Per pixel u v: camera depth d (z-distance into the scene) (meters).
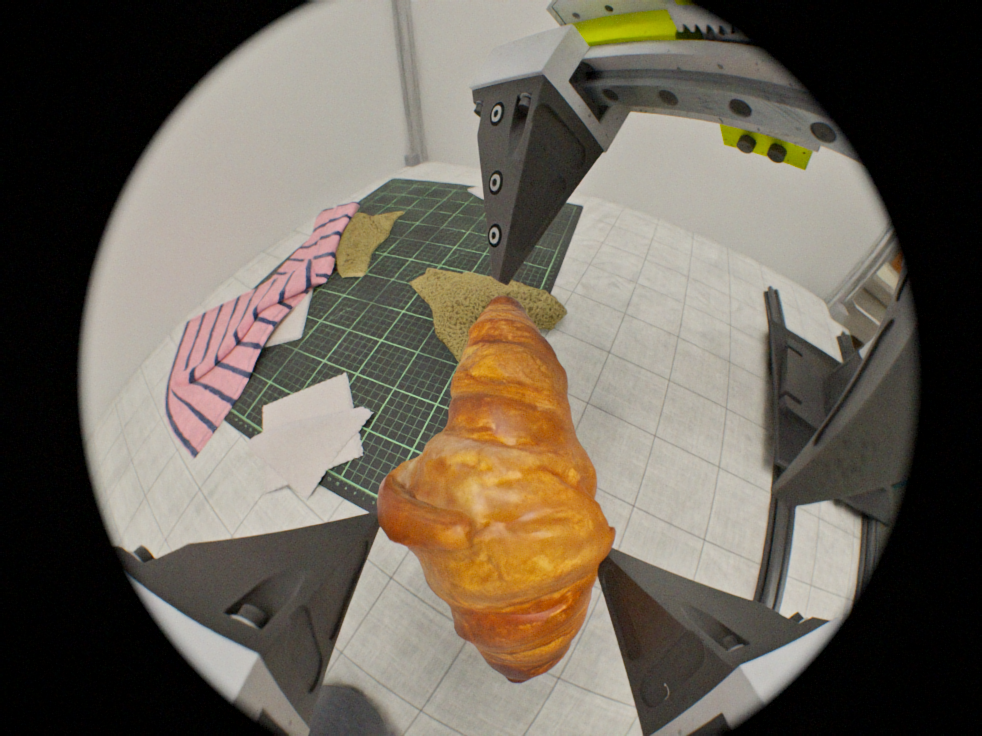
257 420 0.260
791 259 0.401
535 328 0.109
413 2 0.332
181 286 0.328
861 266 0.306
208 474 0.226
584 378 0.296
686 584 0.066
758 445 0.253
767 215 0.379
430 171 0.606
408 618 0.179
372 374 0.293
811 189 0.299
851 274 0.329
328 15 0.263
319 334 0.323
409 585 0.193
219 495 0.216
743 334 0.339
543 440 0.081
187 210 0.286
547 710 0.143
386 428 0.261
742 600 0.054
